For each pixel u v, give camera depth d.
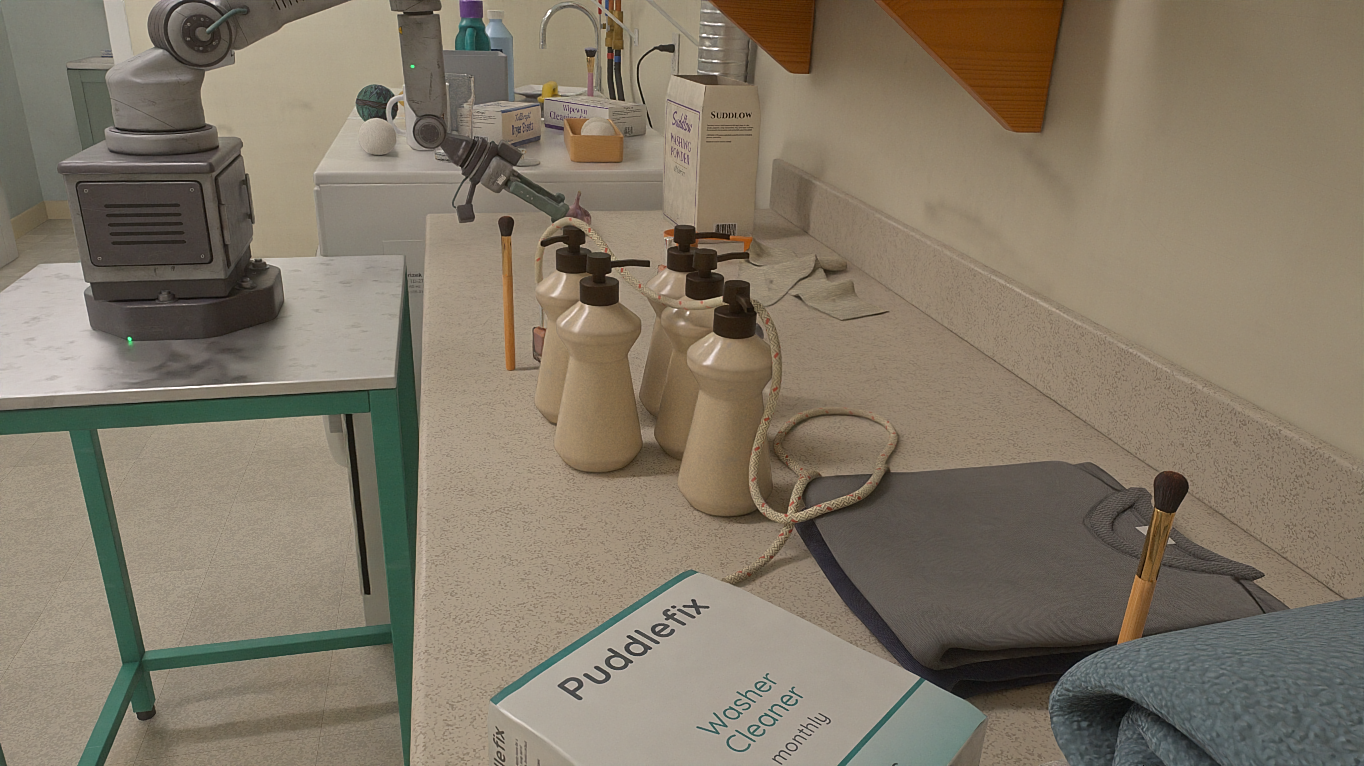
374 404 1.102
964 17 0.911
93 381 1.048
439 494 0.736
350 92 3.559
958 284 1.116
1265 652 0.319
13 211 4.767
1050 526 0.667
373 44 3.516
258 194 3.619
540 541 0.680
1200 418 0.764
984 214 1.092
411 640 1.234
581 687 0.435
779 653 0.462
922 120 1.220
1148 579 0.480
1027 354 0.989
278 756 1.687
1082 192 0.922
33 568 2.183
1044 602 0.575
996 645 0.531
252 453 2.744
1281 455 0.690
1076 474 0.735
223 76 3.441
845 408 0.901
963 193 1.134
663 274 0.844
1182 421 0.783
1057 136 0.955
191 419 1.060
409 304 1.722
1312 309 0.683
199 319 1.172
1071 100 0.930
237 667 1.899
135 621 1.691
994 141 1.064
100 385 1.039
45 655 1.911
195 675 1.873
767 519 0.720
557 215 1.466
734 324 0.676
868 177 1.385
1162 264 0.824
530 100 2.688
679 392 0.782
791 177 1.633
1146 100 0.832
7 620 2.008
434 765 0.483
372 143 1.741
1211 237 0.769
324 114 3.567
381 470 1.135
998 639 0.534
